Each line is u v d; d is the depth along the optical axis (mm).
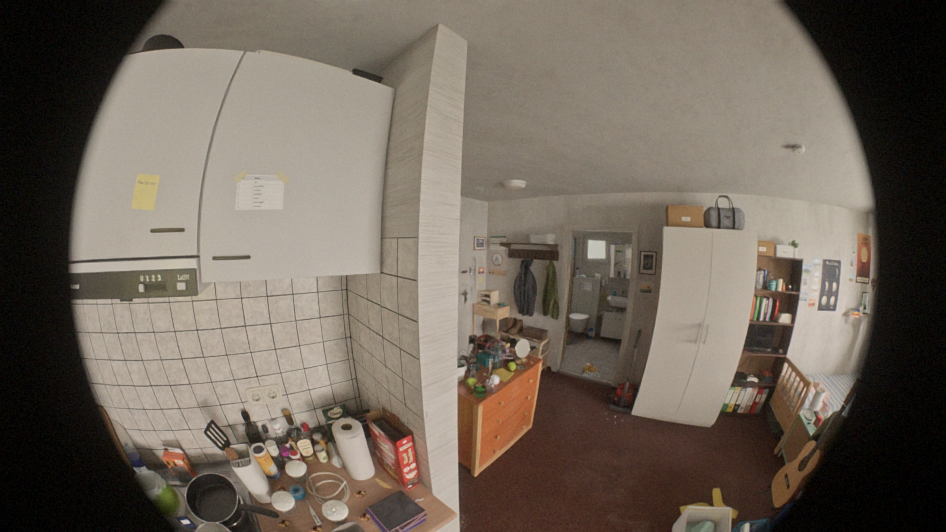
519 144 1523
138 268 158
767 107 367
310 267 513
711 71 412
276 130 404
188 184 258
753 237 1173
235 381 519
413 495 569
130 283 135
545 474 1374
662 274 1820
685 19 269
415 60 576
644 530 592
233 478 325
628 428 1740
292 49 474
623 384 2291
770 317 1224
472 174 2319
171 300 357
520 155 1734
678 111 752
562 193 2936
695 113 708
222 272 345
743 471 553
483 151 1691
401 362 629
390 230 633
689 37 327
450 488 662
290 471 470
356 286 814
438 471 615
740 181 1232
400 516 456
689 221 1715
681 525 453
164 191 209
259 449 452
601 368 3110
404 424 657
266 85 349
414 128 561
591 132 1210
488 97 971
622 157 1496
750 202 1444
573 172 2030
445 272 611
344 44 536
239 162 350
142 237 171
